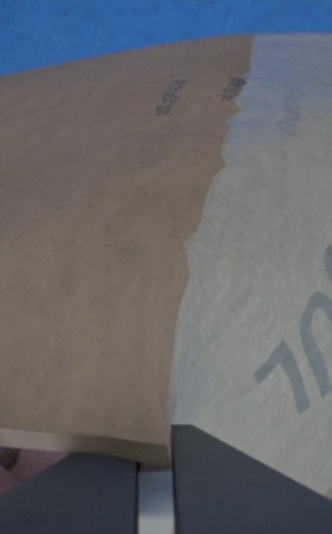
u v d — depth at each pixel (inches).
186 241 5.64
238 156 7.03
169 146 7.09
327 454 6.60
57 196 6.32
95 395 4.70
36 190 6.58
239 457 4.73
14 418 4.67
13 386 4.77
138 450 4.62
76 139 7.93
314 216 6.84
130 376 4.78
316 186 7.16
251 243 6.03
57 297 5.08
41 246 5.58
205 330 5.49
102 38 13.08
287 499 4.13
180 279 5.31
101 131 8.06
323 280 6.53
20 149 8.11
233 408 5.86
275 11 13.00
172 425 5.34
